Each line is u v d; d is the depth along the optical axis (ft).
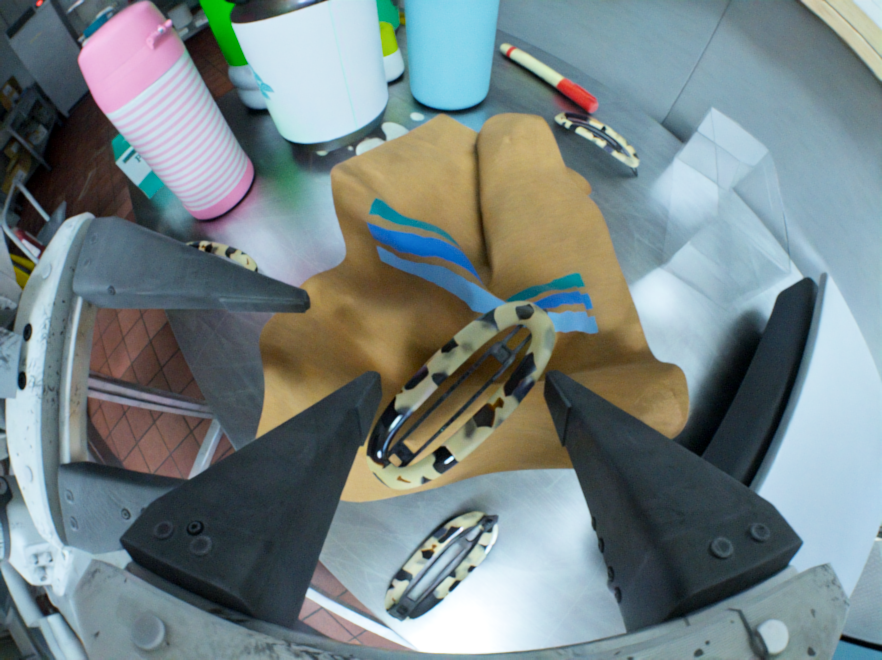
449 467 0.375
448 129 0.855
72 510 0.178
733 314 0.732
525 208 0.671
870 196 0.403
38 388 0.184
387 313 0.625
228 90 5.346
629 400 0.446
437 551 0.566
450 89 0.813
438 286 0.615
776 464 0.377
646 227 0.798
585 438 0.267
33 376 0.182
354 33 0.535
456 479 0.579
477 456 0.515
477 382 0.657
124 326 3.739
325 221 0.782
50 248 0.216
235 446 0.625
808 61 0.347
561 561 0.569
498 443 0.520
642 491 0.177
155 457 3.229
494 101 0.928
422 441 0.479
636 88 0.947
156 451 3.254
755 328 0.722
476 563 0.555
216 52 6.148
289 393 0.586
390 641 2.737
